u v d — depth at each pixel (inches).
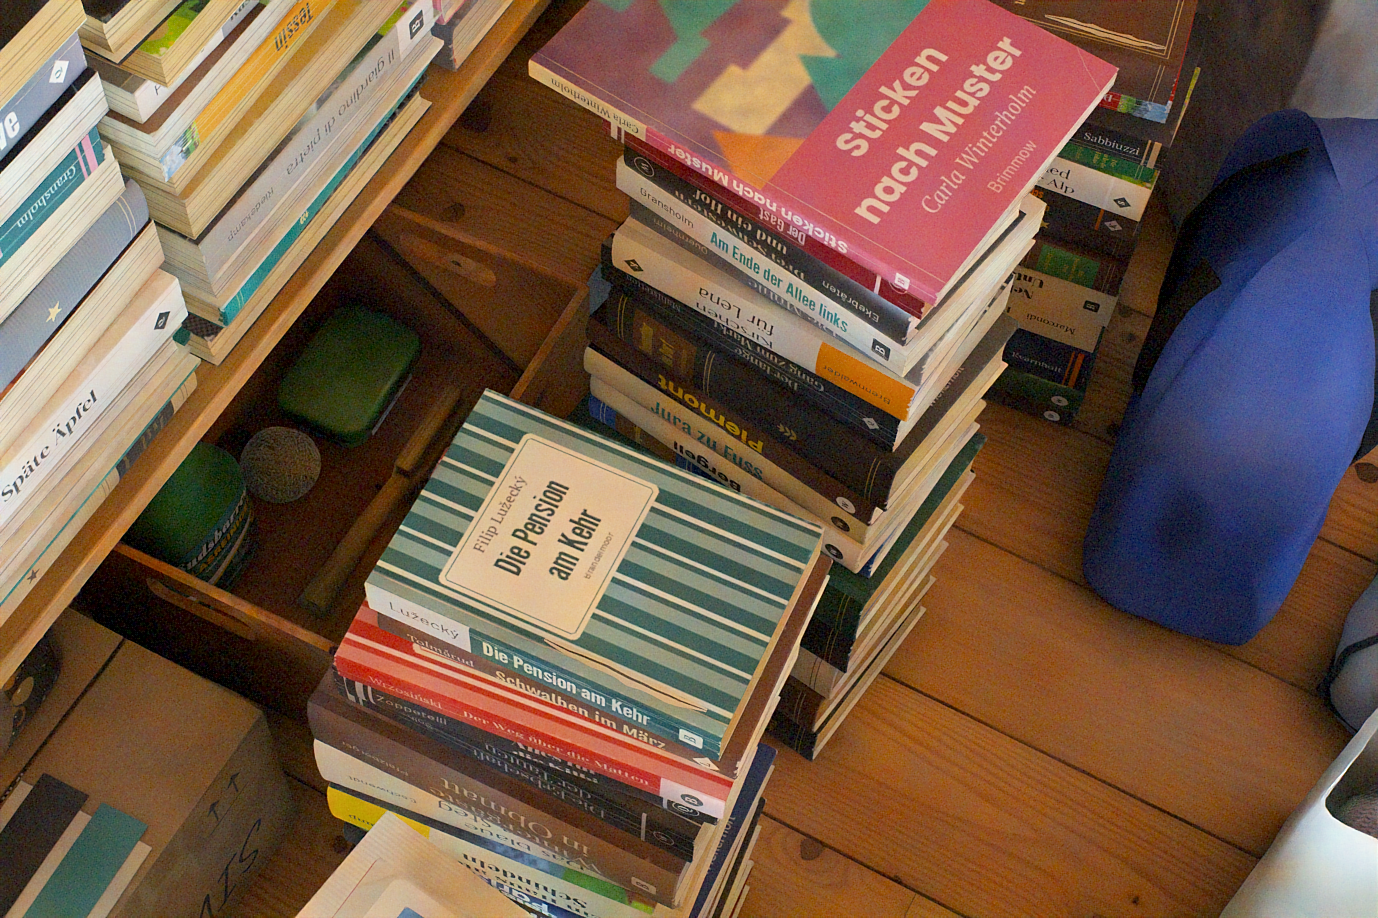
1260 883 48.40
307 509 62.99
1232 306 51.23
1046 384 64.62
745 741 36.91
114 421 34.75
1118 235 57.75
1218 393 51.75
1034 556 63.64
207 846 52.18
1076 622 62.45
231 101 33.82
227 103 33.73
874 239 39.40
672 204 43.78
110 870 49.03
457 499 38.18
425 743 41.14
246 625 60.75
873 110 41.19
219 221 34.81
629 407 51.38
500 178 70.89
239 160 34.79
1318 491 53.41
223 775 51.04
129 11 30.86
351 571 60.10
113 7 30.13
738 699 36.22
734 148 40.49
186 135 33.00
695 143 40.51
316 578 59.55
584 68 41.46
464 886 37.20
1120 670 61.62
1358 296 50.62
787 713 57.59
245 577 61.61
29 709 50.56
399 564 37.38
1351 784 56.50
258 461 61.65
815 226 39.60
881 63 41.90
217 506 57.88
